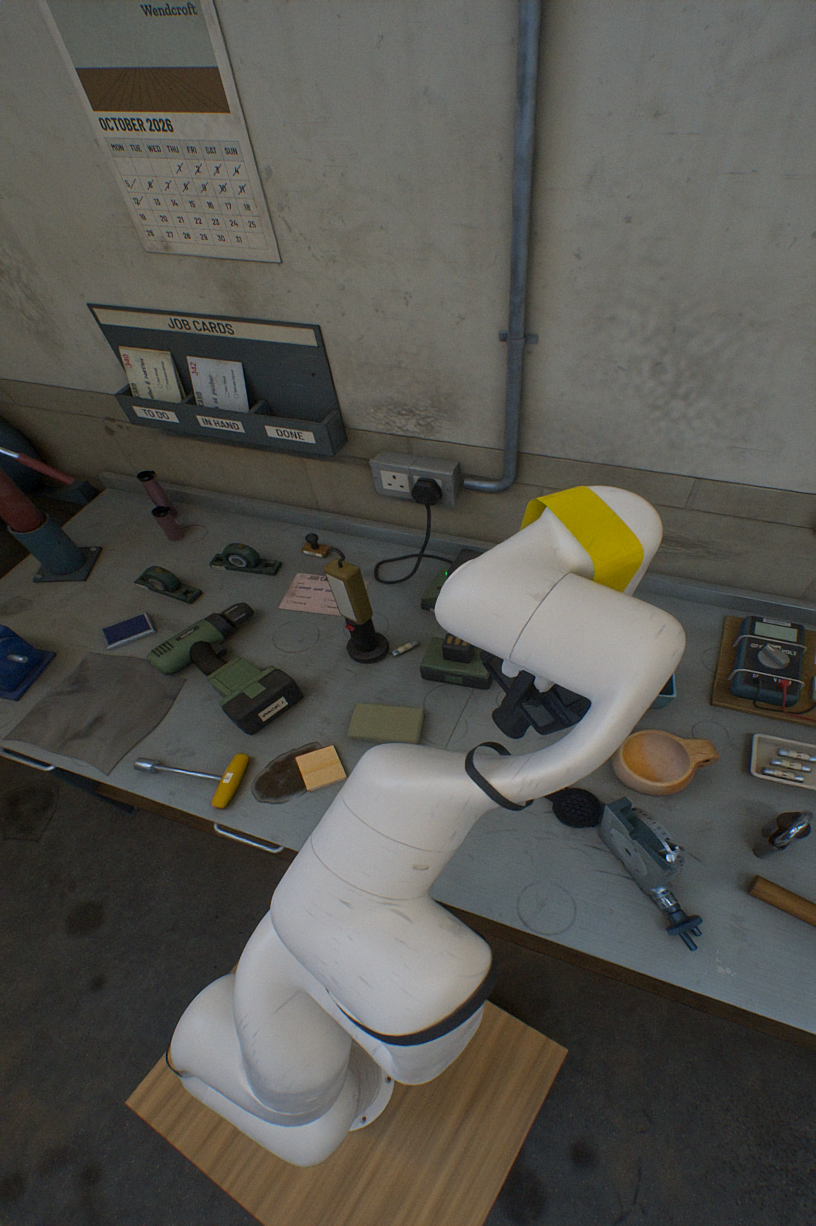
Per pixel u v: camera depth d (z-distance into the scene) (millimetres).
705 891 839
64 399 1314
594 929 820
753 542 1019
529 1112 810
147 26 681
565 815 906
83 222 926
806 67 544
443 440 1055
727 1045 1415
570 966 1539
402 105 667
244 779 998
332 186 762
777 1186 1262
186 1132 825
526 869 875
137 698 1115
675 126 607
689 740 904
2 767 2025
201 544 1367
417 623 1177
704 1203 1254
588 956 1360
